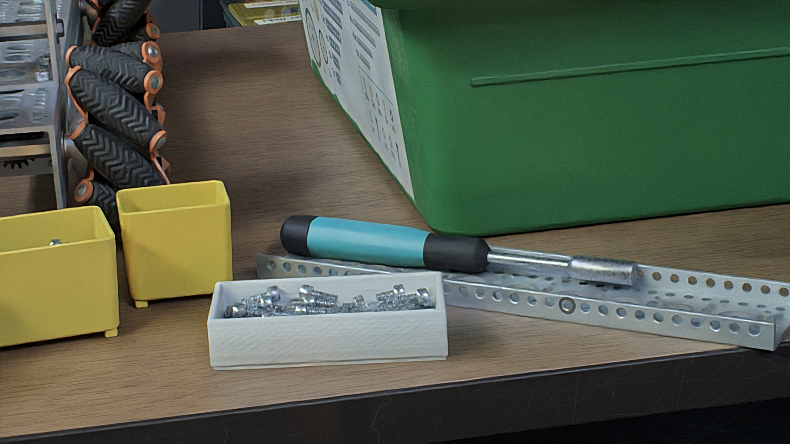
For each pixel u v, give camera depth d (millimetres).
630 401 728
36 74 897
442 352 731
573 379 720
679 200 883
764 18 850
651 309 746
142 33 1162
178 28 2398
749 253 835
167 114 1113
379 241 827
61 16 1053
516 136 848
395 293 755
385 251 826
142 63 855
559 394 721
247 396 708
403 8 796
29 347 765
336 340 728
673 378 729
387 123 928
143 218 787
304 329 727
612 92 850
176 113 1114
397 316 725
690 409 736
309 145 1035
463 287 810
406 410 710
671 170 875
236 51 1265
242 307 743
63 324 762
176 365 740
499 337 753
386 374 722
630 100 853
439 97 833
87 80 843
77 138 837
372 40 912
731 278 775
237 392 712
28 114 847
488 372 719
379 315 725
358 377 720
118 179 840
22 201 959
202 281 803
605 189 871
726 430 797
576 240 863
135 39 1165
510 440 777
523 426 722
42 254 749
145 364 742
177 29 2398
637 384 727
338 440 708
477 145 846
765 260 826
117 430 688
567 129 853
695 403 735
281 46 1274
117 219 854
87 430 686
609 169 867
